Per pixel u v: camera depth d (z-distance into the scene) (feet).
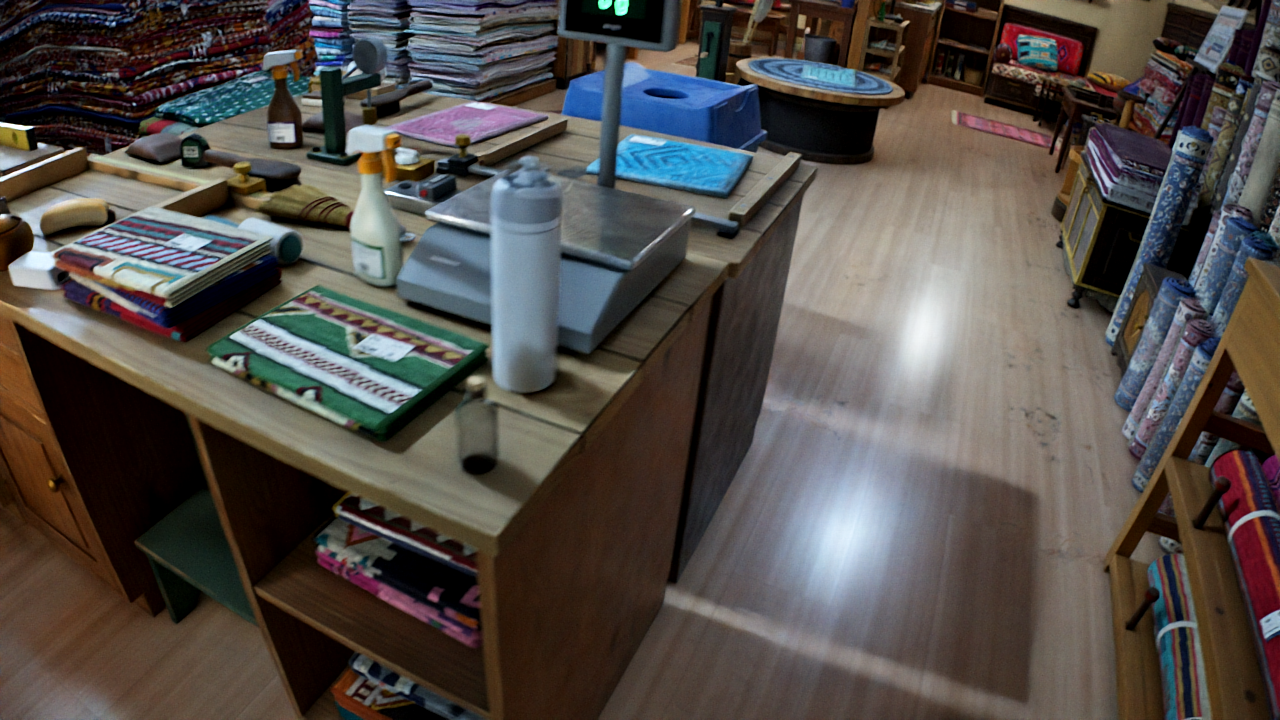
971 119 20.578
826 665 5.110
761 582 5.737
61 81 7.268
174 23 7.110
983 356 8.926
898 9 20.601
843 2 19.160
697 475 5.141
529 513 2.462
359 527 3.510
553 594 3.124
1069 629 5.420
